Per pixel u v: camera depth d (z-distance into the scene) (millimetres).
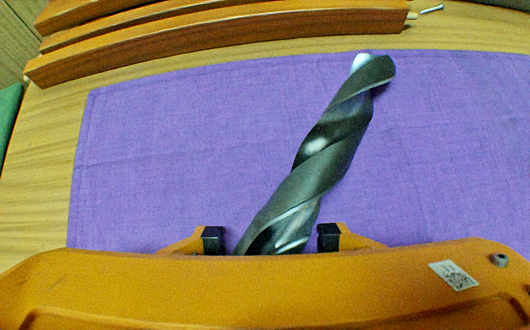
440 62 202
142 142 185
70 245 158
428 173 166
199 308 67
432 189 161
